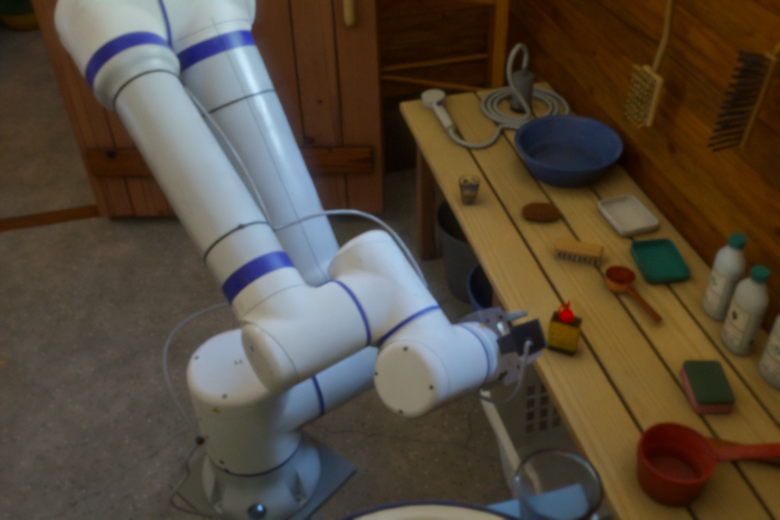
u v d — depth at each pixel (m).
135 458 1.941
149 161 1.079
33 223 2.712
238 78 1.201
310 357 0.974
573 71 2.170
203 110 1.151
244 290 0.995
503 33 2.315
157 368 2.172
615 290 1.594
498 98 2.229
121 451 1.958
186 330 2.284
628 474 1.271
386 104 2.722
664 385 1.413
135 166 2.490
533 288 1.623
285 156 1.230
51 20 2.213
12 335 2.288
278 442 1.213
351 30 2.211
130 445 1.972
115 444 1.975
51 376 2.159
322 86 2.322
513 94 2.164
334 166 2.473
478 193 1.891
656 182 1.837
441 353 0.979
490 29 2.588
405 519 0.755
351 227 2.645
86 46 1.105
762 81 1.348
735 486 1.248
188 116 1.084
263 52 2.259
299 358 0.966
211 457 1.247
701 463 1.245
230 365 1.181
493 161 1.998
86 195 2.835
